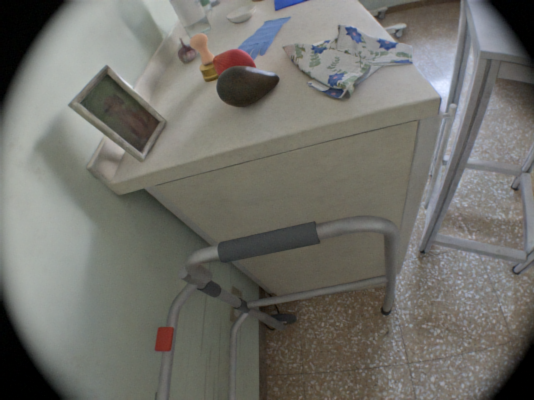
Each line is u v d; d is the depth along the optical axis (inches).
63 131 15.14
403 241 29.62
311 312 42.19
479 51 15.32
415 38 79.14
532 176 42.28
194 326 24.77
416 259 41.71
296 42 21.55
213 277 30.52
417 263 41.30
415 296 38.61
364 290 41.60
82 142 16.54
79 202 15.59
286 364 38.73
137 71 23.75
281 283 36.99
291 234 14.82
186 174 17.30
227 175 17.54
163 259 22.65
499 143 48.46
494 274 36.29
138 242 20.13
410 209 23.94
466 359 31.54
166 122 20.26
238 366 31.36
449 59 68.12
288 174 17.68
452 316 35.29
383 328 37.54
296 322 41.99
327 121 14.40
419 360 33.58
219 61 17.48
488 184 44.61
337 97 14.86
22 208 11.85
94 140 17.61
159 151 18.06
